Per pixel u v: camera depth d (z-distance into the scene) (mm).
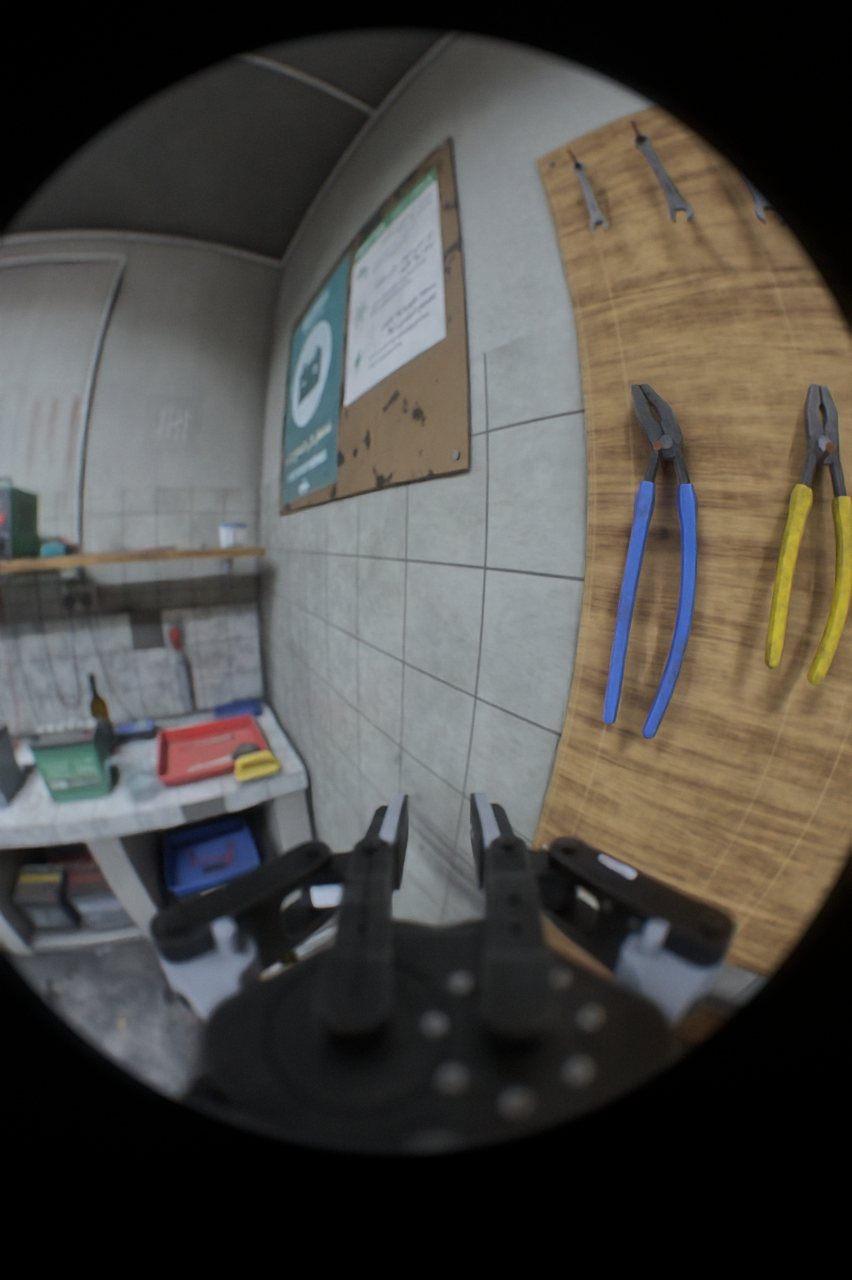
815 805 68
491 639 352
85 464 798
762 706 121
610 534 223
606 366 201
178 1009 394
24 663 681
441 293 349
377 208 462
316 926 66
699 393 143
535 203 210
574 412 246
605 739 229
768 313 77
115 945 497
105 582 914
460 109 222
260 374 1188
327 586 712
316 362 714
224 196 642
